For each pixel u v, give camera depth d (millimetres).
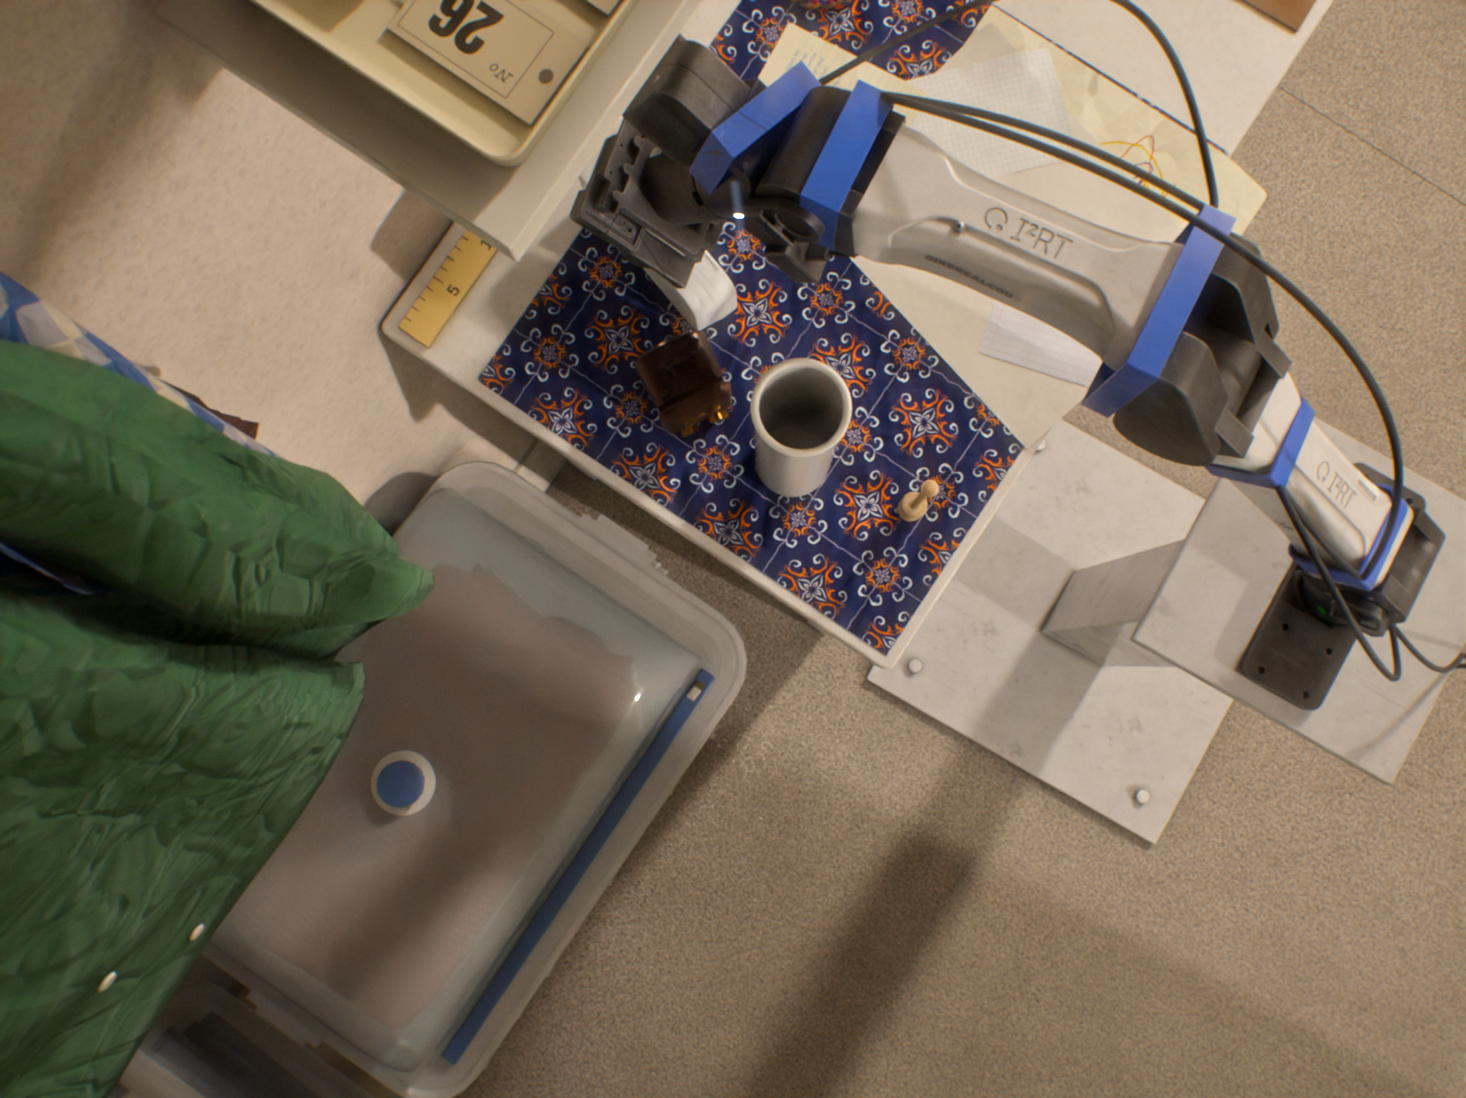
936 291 961
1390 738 959
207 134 648
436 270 964
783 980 1649
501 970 1231
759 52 978
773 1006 1646
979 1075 1639
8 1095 530
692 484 949
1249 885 1660
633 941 1654
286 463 423
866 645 939
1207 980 1649
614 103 541
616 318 960
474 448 1370
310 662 549
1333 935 1654
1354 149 1747
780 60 977
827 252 815
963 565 1684
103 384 305
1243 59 978
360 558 479
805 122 670
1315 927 1655
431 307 956
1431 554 832
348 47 540
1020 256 643
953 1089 1637
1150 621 967
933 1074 1639
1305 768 1673
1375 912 1657
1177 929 1655
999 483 949
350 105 540
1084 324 651
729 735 1677
